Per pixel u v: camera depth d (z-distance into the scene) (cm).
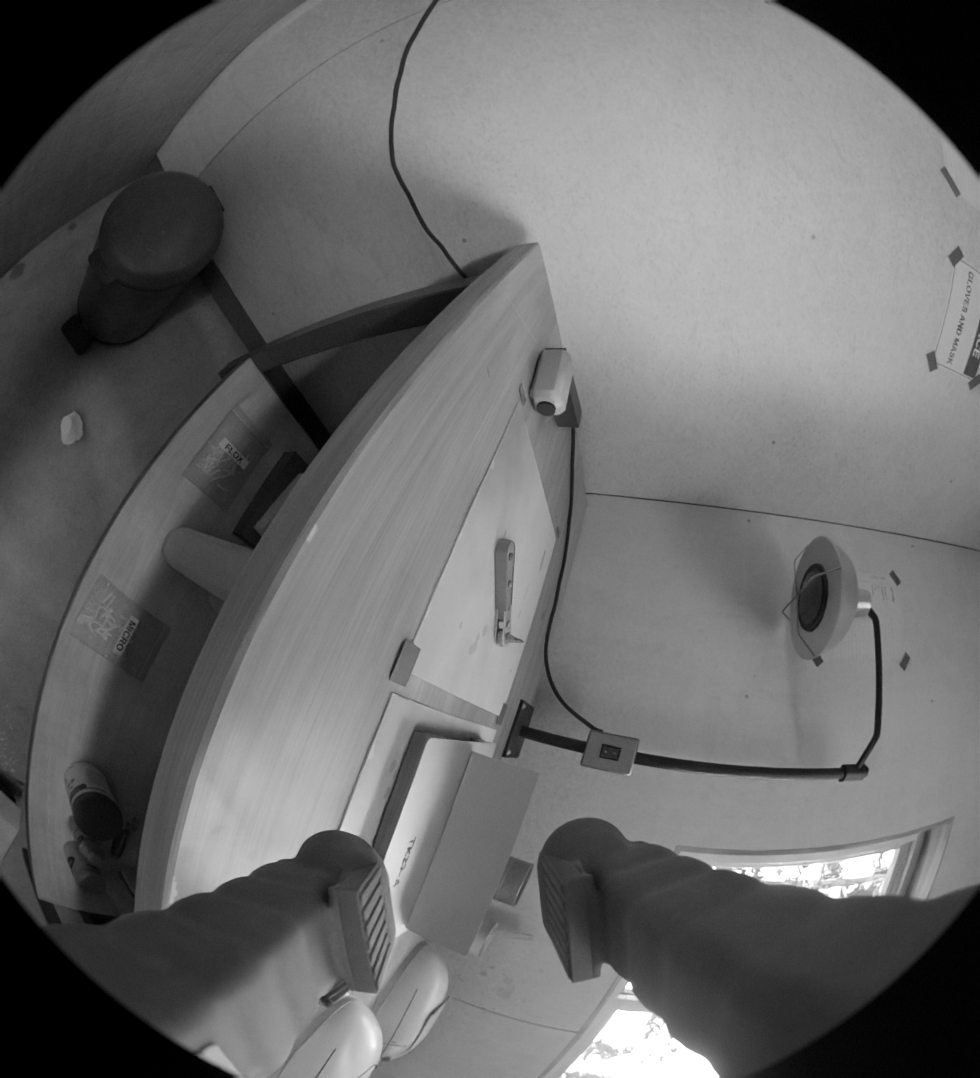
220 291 62.4
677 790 48.2
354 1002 13.9
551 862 7.7
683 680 59.3
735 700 53.7
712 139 20.8
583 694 63.7
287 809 15.0
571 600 75.5
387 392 22.4
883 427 40.3
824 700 46.2
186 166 29.5
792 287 33.0
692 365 52.1
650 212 33.9
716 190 27.1
